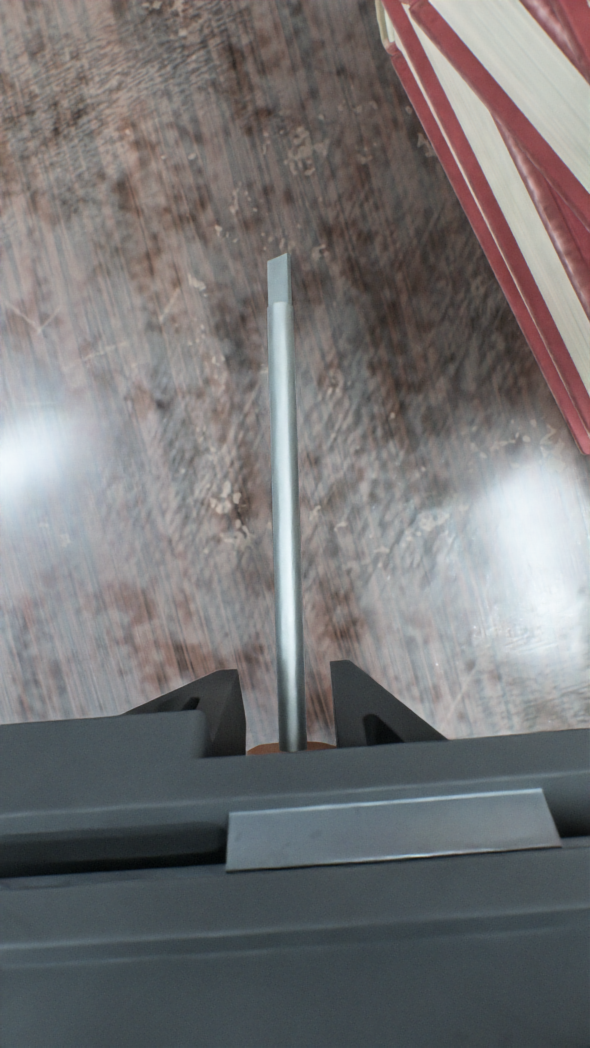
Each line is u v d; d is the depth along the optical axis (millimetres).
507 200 165
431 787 91
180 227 217
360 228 212
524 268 172
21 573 228
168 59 214
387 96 209
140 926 79
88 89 217
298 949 79
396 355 214
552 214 141
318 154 212
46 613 228
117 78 216
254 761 96
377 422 215
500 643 216
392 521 217
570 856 81
